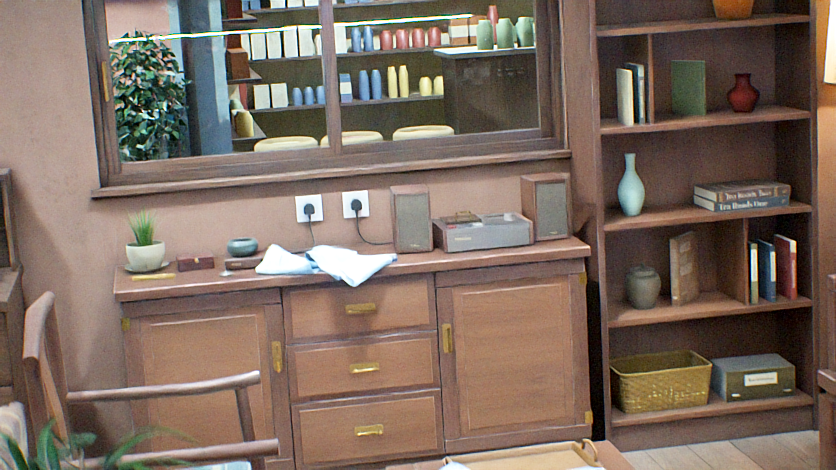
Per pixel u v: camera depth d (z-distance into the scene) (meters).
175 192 4.958
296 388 4.727
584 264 5.109
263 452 3.290
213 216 4.995
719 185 5.154
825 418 4.413
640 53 4.949
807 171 5.046
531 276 4.796
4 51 4.784
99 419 5.047
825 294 5.436
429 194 4.824
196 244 5.001
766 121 5.262
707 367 5.113
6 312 4.391
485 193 5.146
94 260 4.951
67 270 4.941
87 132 4.874
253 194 5.005
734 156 5.264
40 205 4.889
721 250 5.261
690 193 5.259
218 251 5.018
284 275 4.643
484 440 4.869
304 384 4.726
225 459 3.297
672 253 5.114
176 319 4.627
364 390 4.767
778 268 5.205
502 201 5.161
